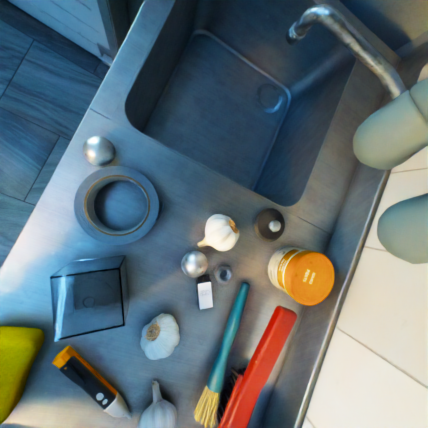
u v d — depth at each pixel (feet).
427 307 1.001
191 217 1.299
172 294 1.275
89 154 1.027
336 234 1.564
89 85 3.675
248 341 1.421
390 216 0.280
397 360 1.016
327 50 1.775
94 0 2.549
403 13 1.682
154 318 1.187
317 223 1.559
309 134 1.754
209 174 1.326
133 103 1.334
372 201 1.421
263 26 1.795
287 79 2.179
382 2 1.668
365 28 1.648
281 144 2.096
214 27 1.970
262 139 2.221
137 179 1.070
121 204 1.188
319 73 1.941
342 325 1.291
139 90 1.332
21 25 3.415
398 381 0.987
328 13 0.915
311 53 1.846
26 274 1.071
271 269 1.406
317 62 1.894
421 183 1.240
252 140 2.189
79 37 3.335
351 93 1.626
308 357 1.359
